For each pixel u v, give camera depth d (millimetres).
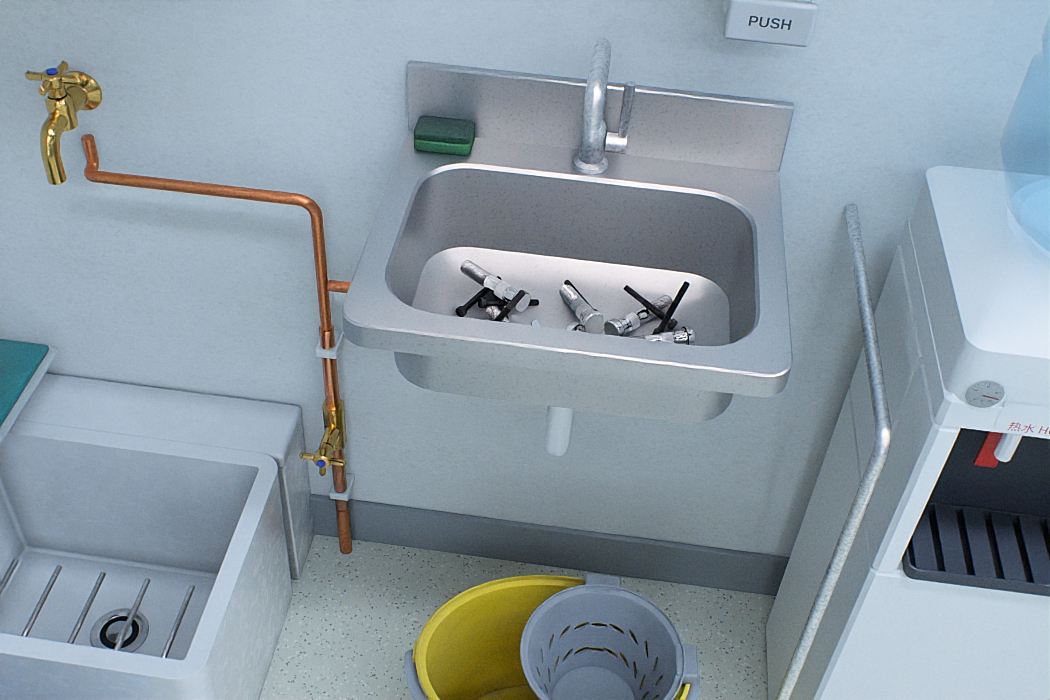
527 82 1345
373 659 1825
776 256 1260
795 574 1702
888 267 1474
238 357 1742
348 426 1816
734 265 1362
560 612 1594
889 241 1447
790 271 1499
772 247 1271
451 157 1371
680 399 1206
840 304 1525
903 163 1369
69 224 1605
